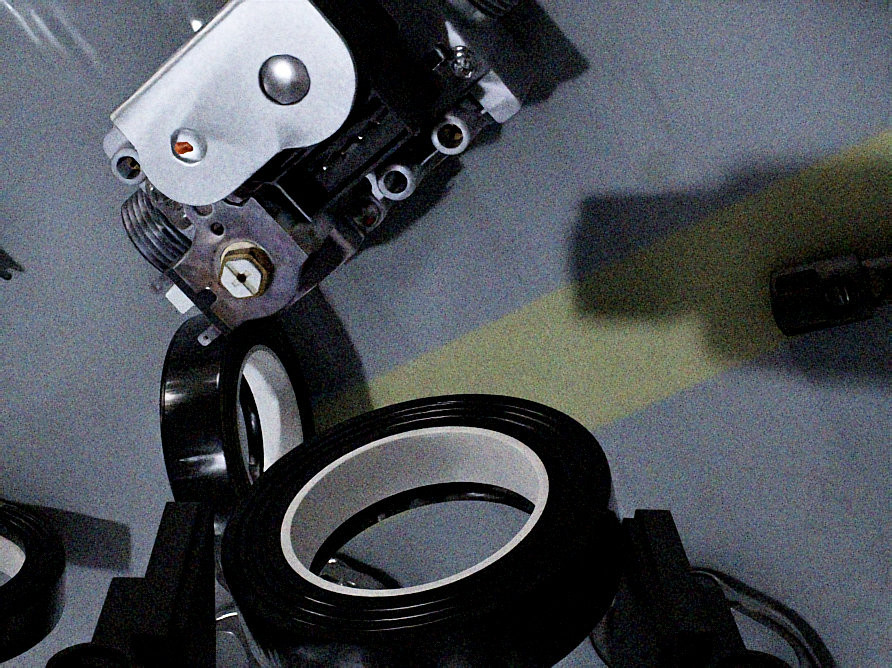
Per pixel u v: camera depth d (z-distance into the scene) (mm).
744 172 379
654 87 374
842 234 381
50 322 428
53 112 402
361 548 440
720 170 379
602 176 385
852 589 420
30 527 443
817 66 365
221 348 372
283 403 412
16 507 451
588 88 377
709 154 378
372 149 330
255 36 306
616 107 377
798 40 364
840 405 399
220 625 448
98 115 401
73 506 451
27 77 400
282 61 308
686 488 416
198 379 368
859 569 417
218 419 364
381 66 323
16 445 446
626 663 246
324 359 418
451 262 401
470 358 411
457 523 432
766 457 408
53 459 445
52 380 435
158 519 448
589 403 410
